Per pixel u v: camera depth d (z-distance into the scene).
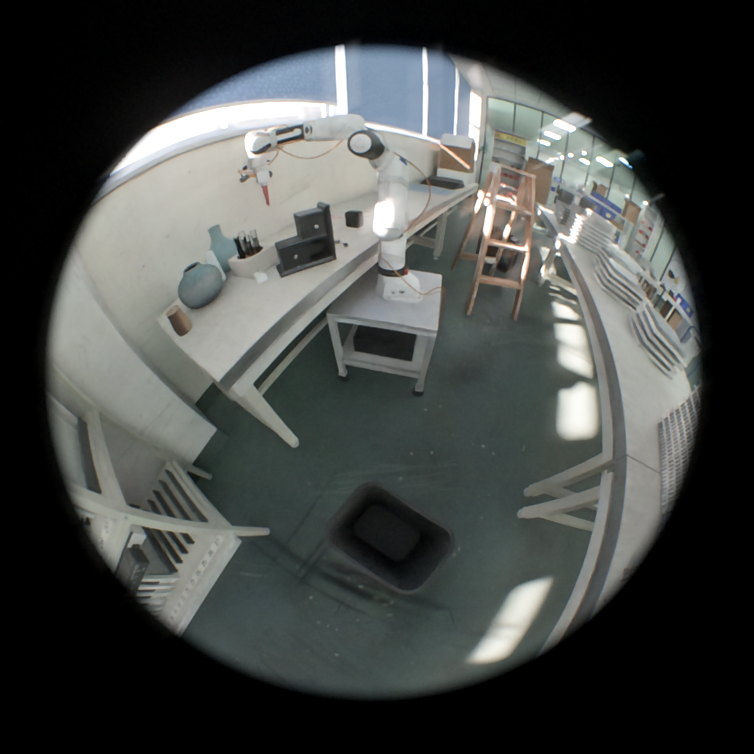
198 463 0.962
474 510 0.910
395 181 0.586
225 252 0.791
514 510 0.880
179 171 0.473
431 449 1.113
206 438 0.988
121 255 0.449
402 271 0.903
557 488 0.704
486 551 0.777
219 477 1.003
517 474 0.991
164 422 0.720
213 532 0.497
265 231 1.132
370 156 0.508
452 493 0.972
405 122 1.470
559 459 1.001
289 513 0.924
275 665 0.356
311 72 0.463
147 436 0.638
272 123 0.726
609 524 0.271
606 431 0.480
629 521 0.223
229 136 0.533
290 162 0.963
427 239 2.252
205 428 0.967
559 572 0.602
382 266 0.892
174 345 0.904
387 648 0.495
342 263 0.822
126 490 0.515
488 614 0.558
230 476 1.014
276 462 1.078
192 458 0.916
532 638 0.369
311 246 0.816
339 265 0.813
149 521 0.271
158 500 0.571
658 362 0.494
